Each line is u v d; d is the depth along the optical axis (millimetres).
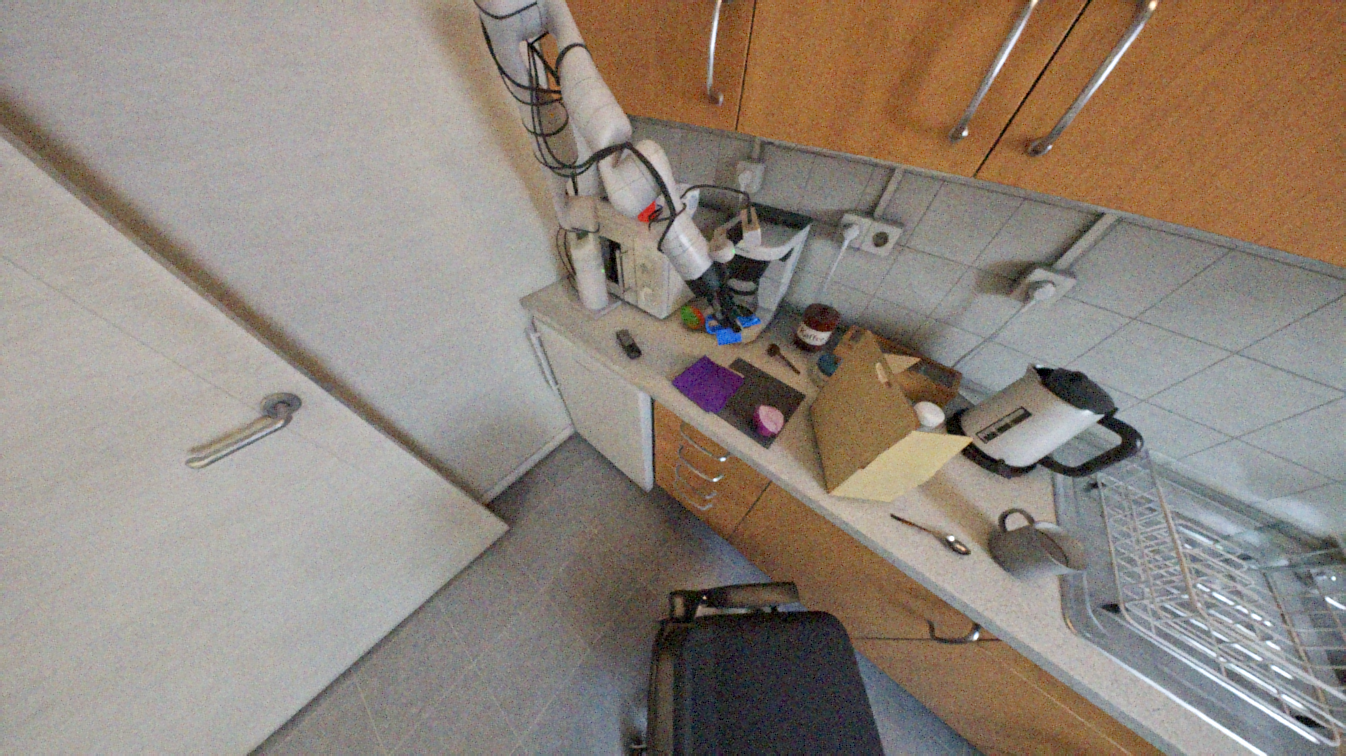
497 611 1171
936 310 785
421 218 731
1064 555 494
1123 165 326
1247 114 263
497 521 1271
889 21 375
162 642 587
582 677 1056
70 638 479
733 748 642
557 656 1091
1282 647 463
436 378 962
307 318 660
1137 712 411
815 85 457
